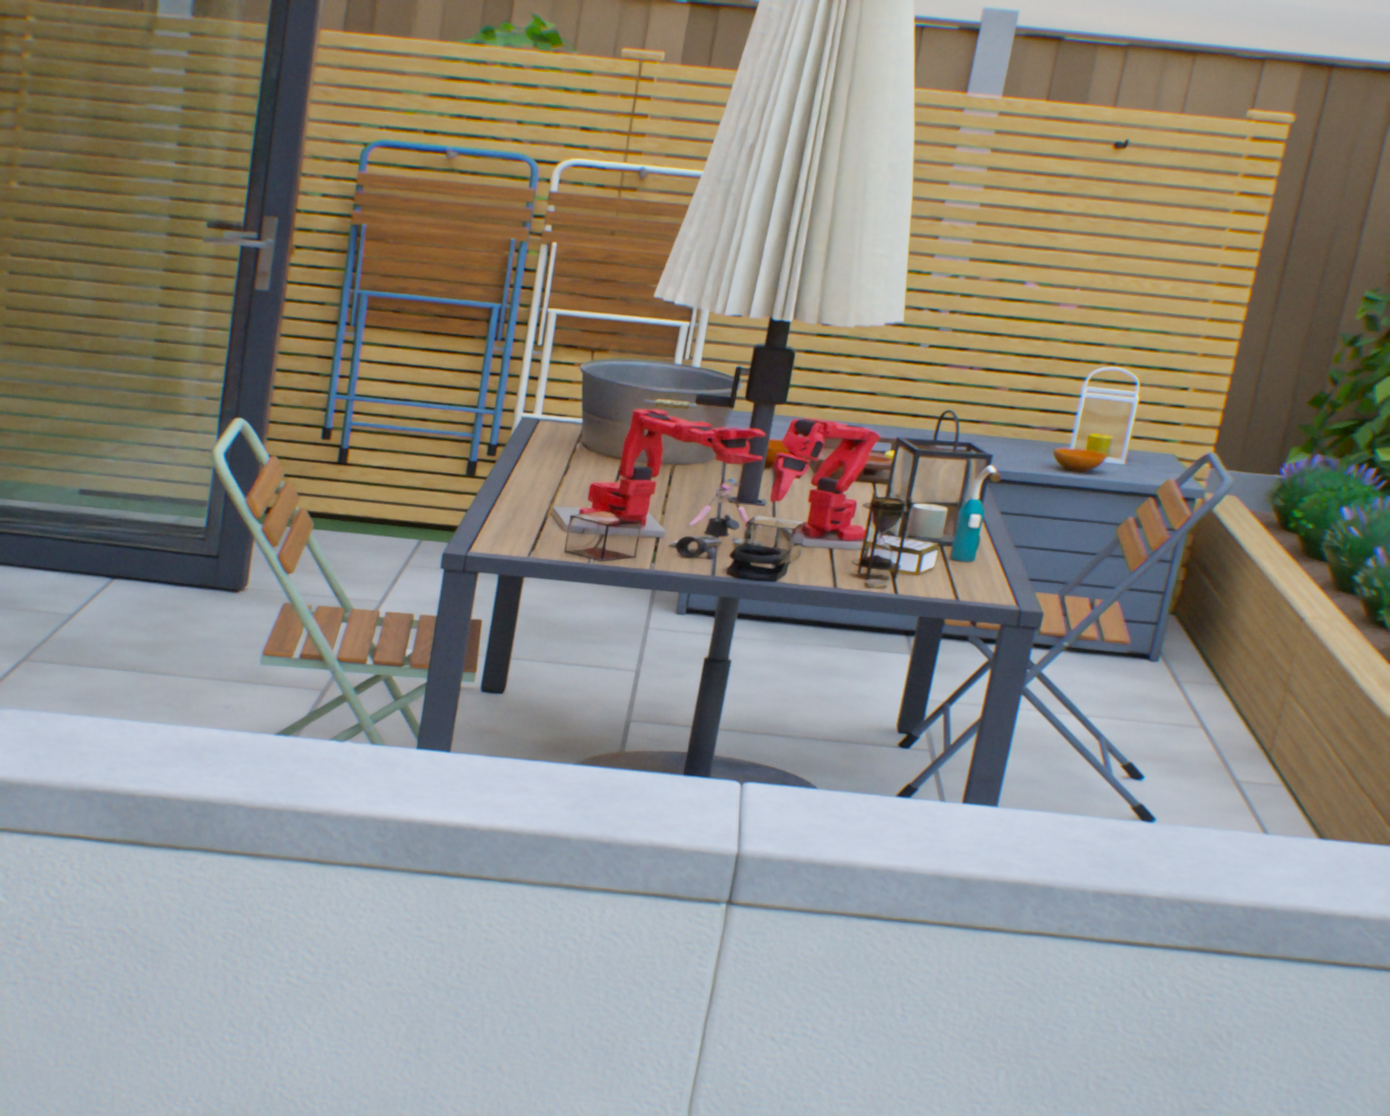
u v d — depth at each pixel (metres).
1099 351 7.461
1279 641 6.330
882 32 4.938
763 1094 1.361
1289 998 1.337
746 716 6.153
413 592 7.034
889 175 5.024
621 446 5.590
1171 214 7.349
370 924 1.343
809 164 4.973
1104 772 5.615
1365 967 1.329
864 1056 1.354
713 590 4.559
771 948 1.339
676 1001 1.349
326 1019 1.358
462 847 1.326
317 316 7.509
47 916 1.348
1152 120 7.279
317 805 1.326
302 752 1.411
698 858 1.324
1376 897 1.344
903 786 5.724
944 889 1.324
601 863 1.326
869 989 1.343
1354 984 1.334
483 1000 1.352
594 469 5.458
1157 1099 1.355
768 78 4.955
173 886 1.341
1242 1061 1.347
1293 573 6.623
